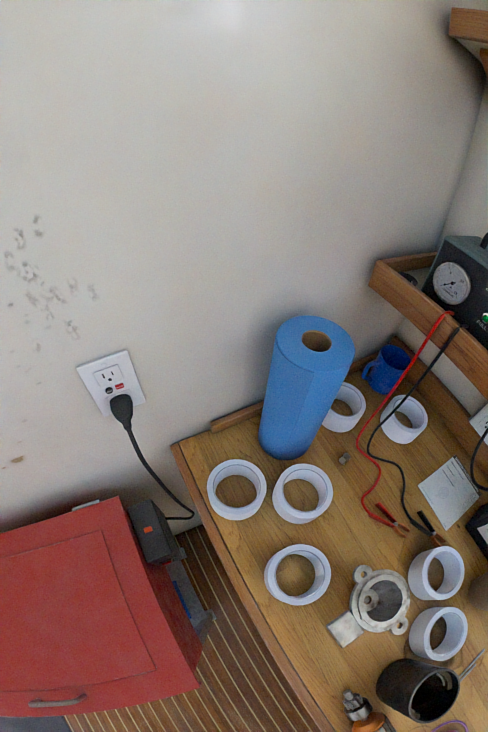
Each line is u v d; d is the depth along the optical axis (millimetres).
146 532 487
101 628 337
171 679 292
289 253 356
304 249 361
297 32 141
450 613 296
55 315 272
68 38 94
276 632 349
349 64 176
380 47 160
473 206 367
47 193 184
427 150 295
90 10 81
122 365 363
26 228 196
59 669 271
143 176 214
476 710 166
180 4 100
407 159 300
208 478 478
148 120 177
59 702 210
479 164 311
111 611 359
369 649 313
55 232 213
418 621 321
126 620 352
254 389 565
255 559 432
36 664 267
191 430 572
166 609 406
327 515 479
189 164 223
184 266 307
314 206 314
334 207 326
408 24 131
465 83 202
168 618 384
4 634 288
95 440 457
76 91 132
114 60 124
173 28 117
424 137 275
